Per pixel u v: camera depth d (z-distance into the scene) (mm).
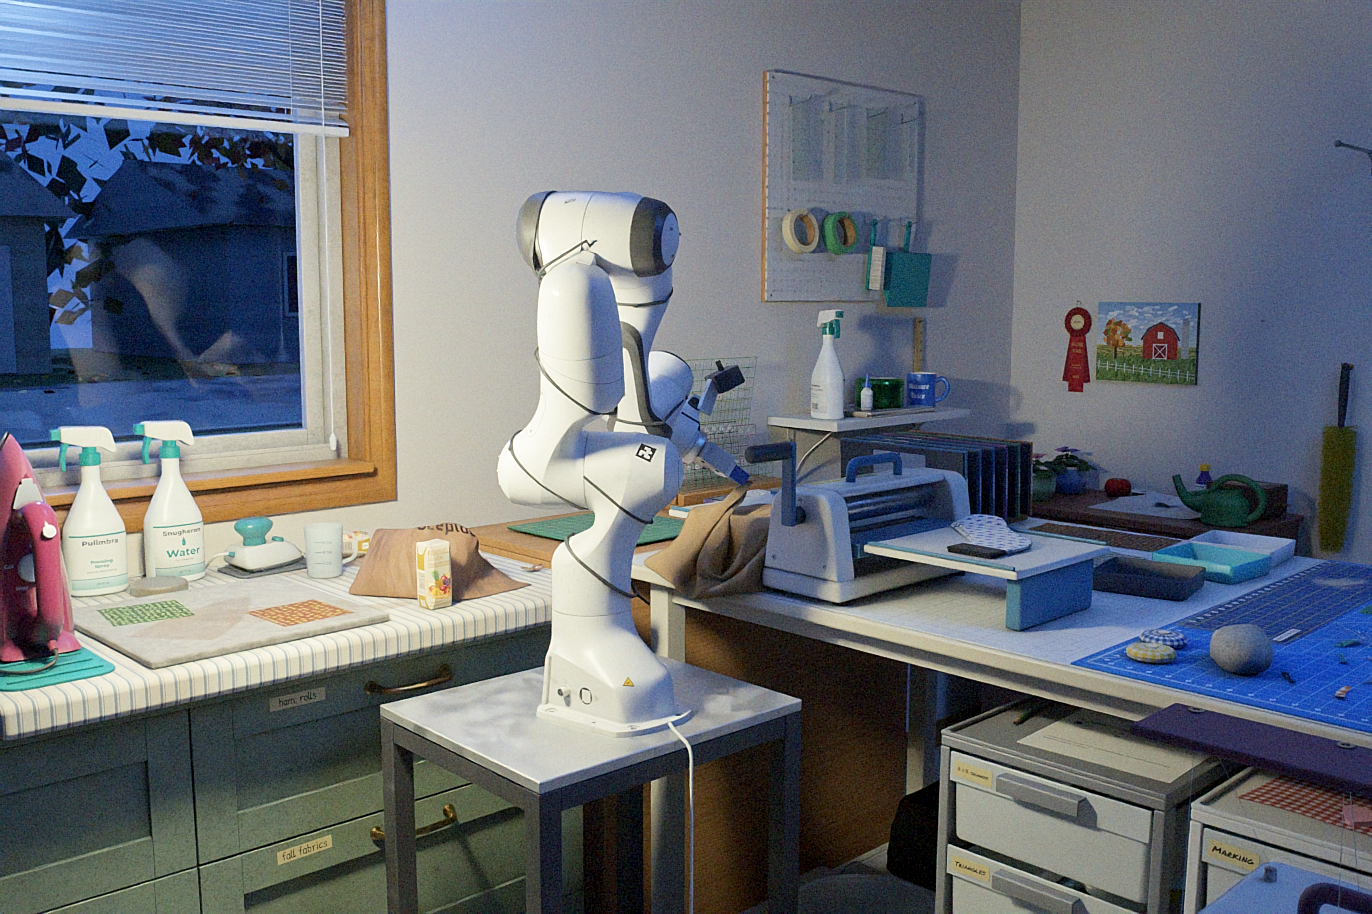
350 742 1855
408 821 1795
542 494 1719
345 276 2430
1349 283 3218
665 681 1723
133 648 1657
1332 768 571
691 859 1652
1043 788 1619
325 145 2383
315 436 2459
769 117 3091
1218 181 3443
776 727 1786
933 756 2811
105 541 1991
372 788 1879
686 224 2963
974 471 2424
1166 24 3509
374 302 2410
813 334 3309
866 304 3449
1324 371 3283
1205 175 3468
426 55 2448
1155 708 1566
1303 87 3256
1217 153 3438
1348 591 1962
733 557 2075
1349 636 1701
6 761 1517
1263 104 3336
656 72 2856
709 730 1692
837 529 1871
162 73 2113
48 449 2120
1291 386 3348
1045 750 1683
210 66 2168
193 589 1991
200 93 2162
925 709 2772
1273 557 2137
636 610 2310
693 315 3006
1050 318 3857
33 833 1553
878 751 2864
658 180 2890
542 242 1638
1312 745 601
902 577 1965
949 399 3759
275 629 1757
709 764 2482
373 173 2381
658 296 1805
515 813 2080
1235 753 594
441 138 2489
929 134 3574
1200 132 3467
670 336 2961
